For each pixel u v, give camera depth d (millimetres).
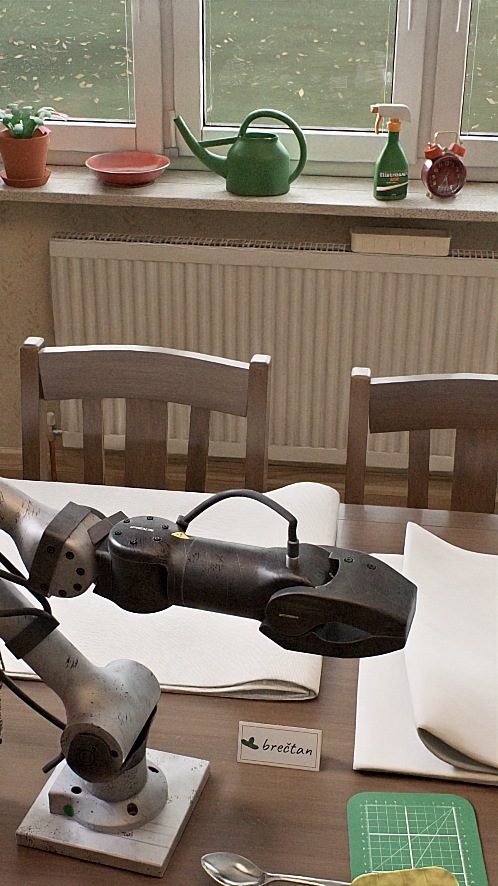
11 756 1352
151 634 1530
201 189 3043
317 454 3288
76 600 1590
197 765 1315
